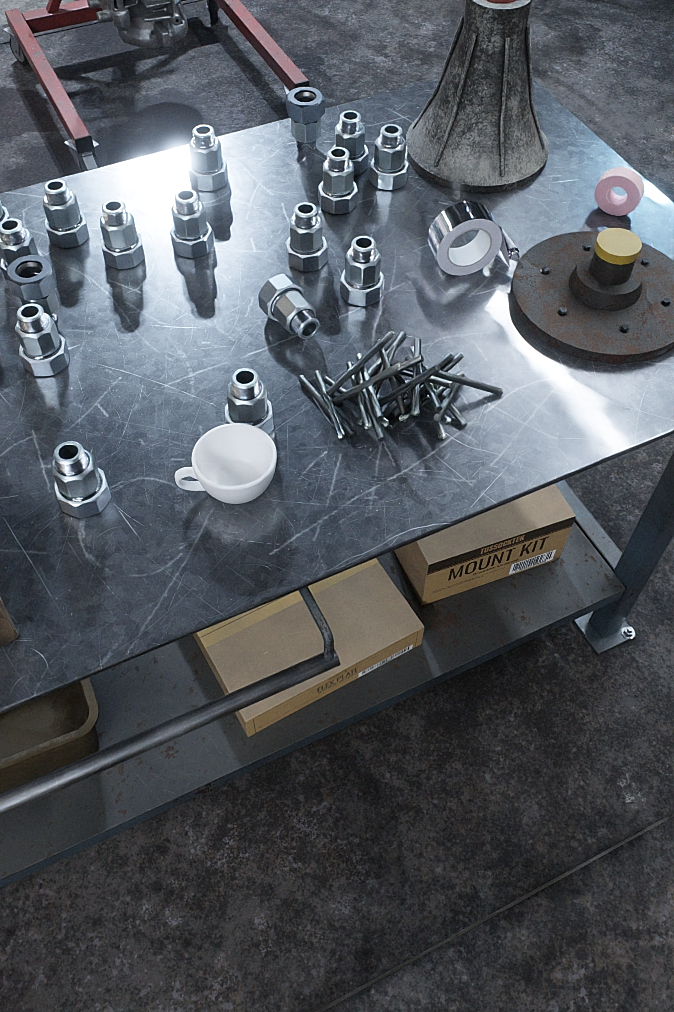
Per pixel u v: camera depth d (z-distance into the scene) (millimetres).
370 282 1237
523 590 1732
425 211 1389
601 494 2141
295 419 1138
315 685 1540
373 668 1625
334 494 1070
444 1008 1510
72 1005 1507
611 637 1911
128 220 1260
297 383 1175
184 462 1096
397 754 1765
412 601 1715
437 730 1795
